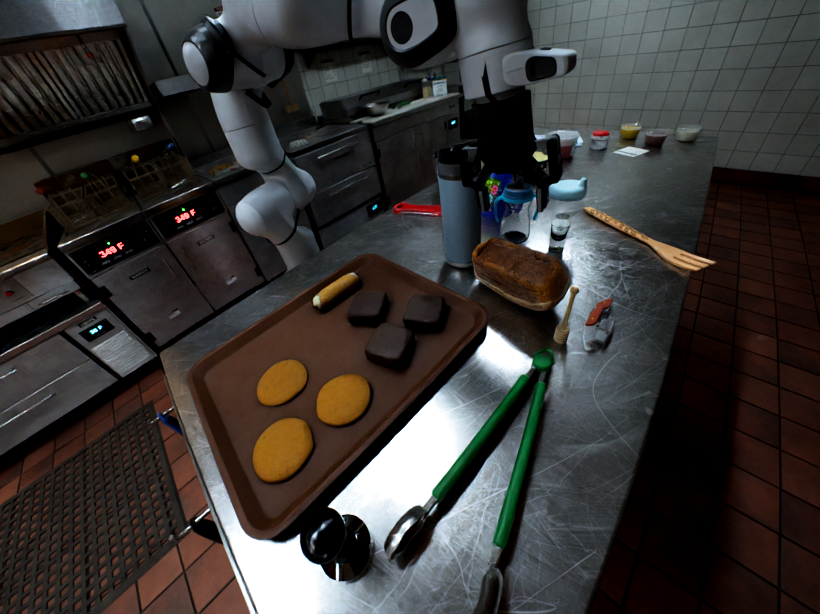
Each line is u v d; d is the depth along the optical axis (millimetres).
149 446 1350
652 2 2135
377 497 323
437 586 254
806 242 1672
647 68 2373
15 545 1063
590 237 642
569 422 350
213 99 578
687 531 821
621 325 447
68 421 1545
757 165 2206
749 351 1221
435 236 754
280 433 386
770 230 1823
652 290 490
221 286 1880
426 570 265
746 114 2105
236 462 370
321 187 2123
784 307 1353
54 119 1469
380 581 263
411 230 799
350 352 497
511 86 315
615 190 796
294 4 383
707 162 847
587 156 1030
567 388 385
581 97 2840
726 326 1338
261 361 512
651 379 371
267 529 295
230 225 1793
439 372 418
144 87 1663
